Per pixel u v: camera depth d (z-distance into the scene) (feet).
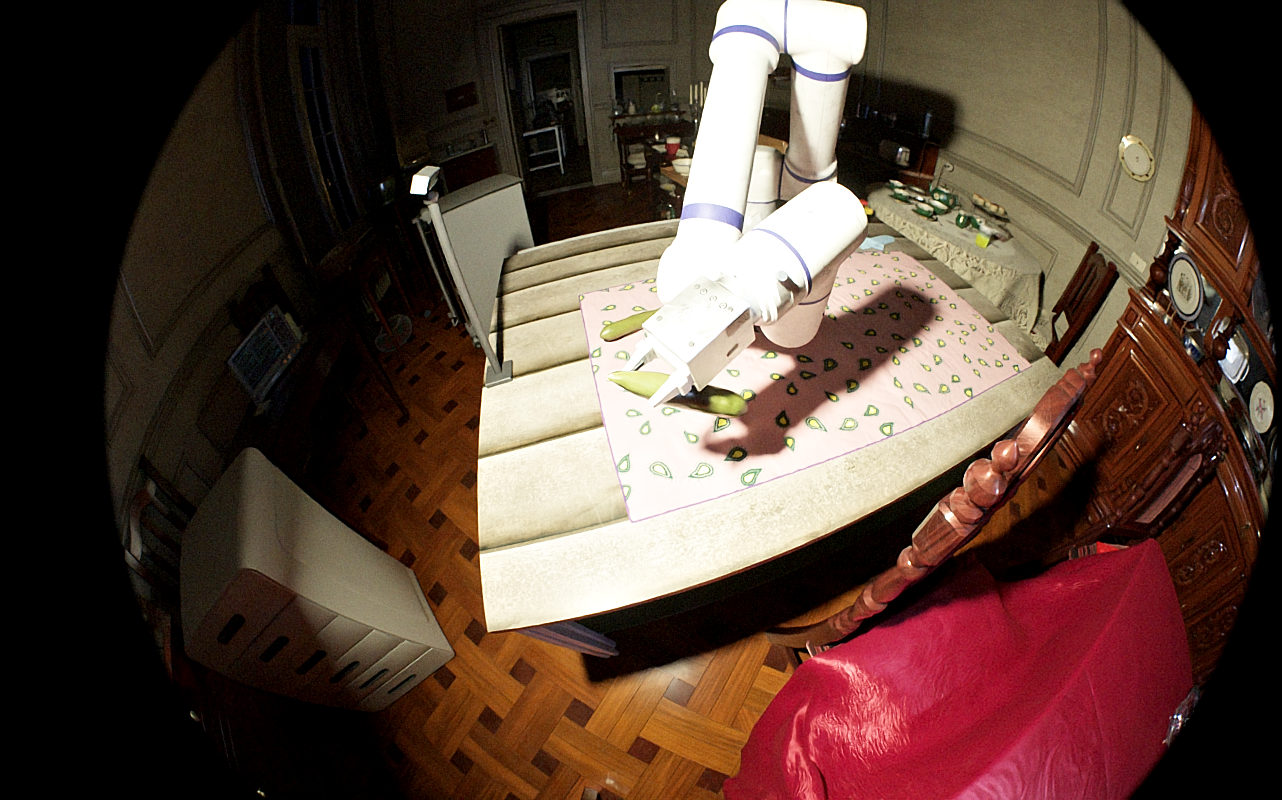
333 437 4.936
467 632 3.178
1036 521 3.772
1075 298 3.904
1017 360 2.455
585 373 2.328
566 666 3.069
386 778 1.568
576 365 2.380
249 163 2.013
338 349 3.442
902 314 2.792
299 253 4.427
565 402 2.167
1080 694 0.666
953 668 1.512
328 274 4.421
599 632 2.712
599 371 2.330
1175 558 1.440
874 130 7.891
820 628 1.936
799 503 1.723
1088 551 2.033
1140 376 2.502
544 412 2.117
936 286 3.185
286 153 2.643
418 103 7.918
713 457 1.906
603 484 1.806
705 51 10.111
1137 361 2.515
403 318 6.594
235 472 1.184
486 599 1.379
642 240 3.646
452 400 5.528
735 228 1.648
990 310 2.977
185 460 1.324
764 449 1.933
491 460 1.887
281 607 1.078
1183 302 1.526
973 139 5.230
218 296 2.112
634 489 1.786
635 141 11.661
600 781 2.225
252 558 0.917
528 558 1.532
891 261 3.476
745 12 1.284
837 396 2.175
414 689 2.558
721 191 1.568
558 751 2.412
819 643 1.997
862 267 3.321
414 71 6.837
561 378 2.303
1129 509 1.665
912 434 1.973
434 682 2.686
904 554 1.160
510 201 4.795
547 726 2.592
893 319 2.736
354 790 1.179
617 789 2.176
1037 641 1.512
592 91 10.327
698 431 2.017
